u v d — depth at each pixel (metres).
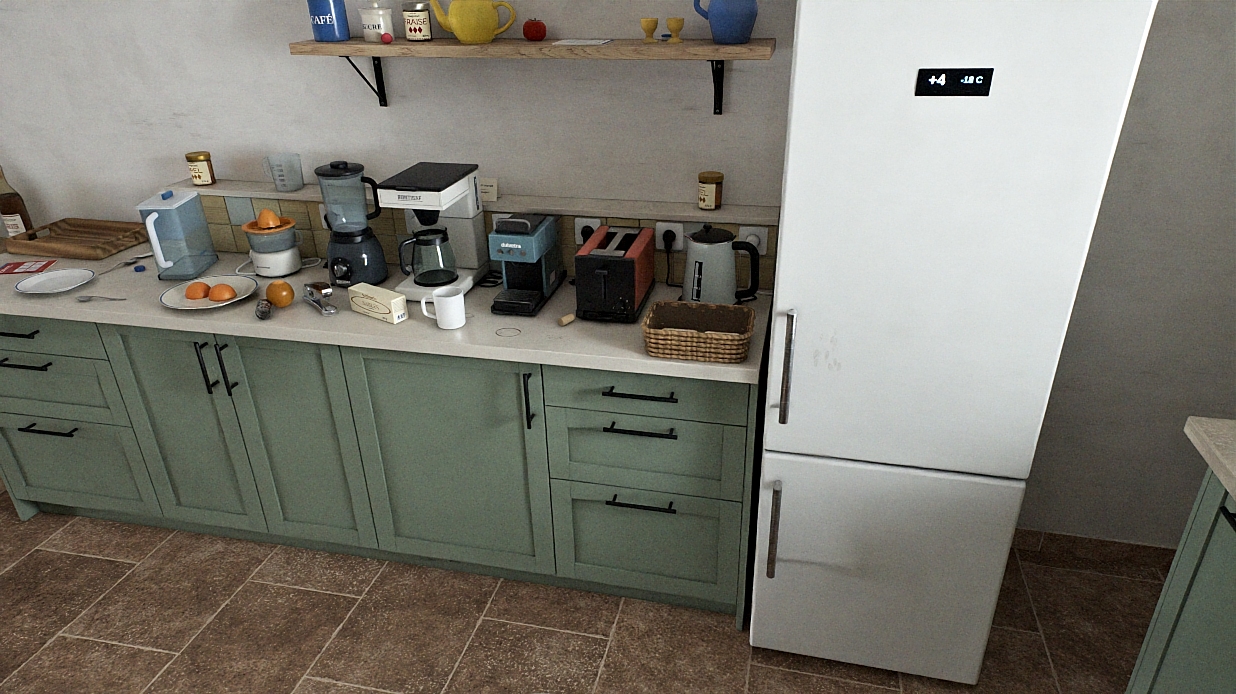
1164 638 1.866
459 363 2.200
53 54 2.733
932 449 1.876
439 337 2.134
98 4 2.612
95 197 2.958
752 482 2.195
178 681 2.289
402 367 2.262
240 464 2.577
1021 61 1.485
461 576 2.630
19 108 2.861
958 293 1.699
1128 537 2.599
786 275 1.769
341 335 2.176
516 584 2.590
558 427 2.219
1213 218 2.137
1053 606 2.467
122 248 2.808
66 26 2.675
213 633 2.443
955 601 2.051
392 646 2.375
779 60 2.204
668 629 2.406
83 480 2.797
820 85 1.580
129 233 2.831
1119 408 2.418
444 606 2.512
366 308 2.262
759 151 2.324
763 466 2.008
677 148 2.376
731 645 2.347
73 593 2.618
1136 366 2.352
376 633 2.422
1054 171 1.553
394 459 2.425
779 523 2.072
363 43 2.275
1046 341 1.702
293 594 2.579
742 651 2.327
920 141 1.583
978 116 1.541
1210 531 1.713
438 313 2.160
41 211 3.045
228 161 2.759
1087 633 2.373
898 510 1.971
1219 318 2.243
